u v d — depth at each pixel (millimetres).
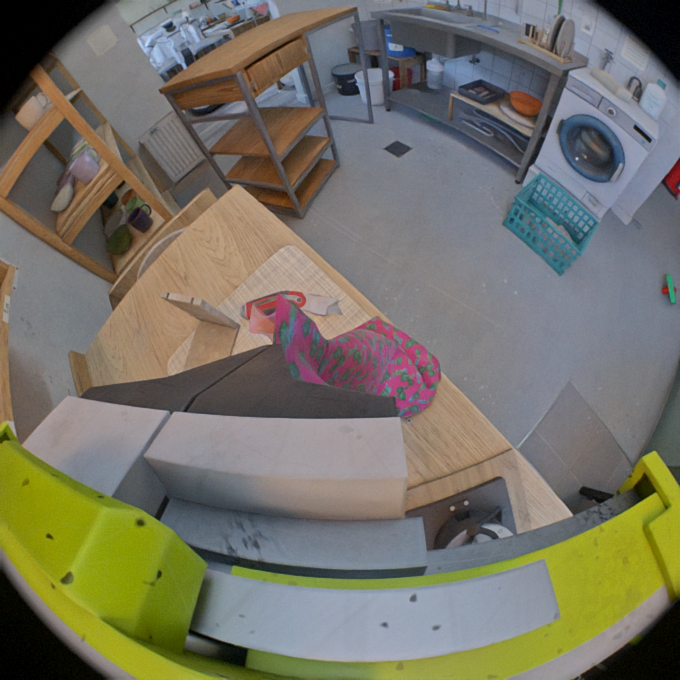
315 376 135
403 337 403
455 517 320
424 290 1342
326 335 432
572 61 621
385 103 1693
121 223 952
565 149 961
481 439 366
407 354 398
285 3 943
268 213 515
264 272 476
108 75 673
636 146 589
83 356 501
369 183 1559
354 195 1546
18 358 287
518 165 1320
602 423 1038
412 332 1298
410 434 382
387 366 371
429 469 366
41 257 485
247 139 1176
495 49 1027
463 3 786
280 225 502
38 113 232
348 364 243
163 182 1653
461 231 1401
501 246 1351
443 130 1639
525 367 1183
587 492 904
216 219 534
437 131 1641
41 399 312
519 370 1184
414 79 1796
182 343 467
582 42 503
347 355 233
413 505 346
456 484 346
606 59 460
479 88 1264
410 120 1703
